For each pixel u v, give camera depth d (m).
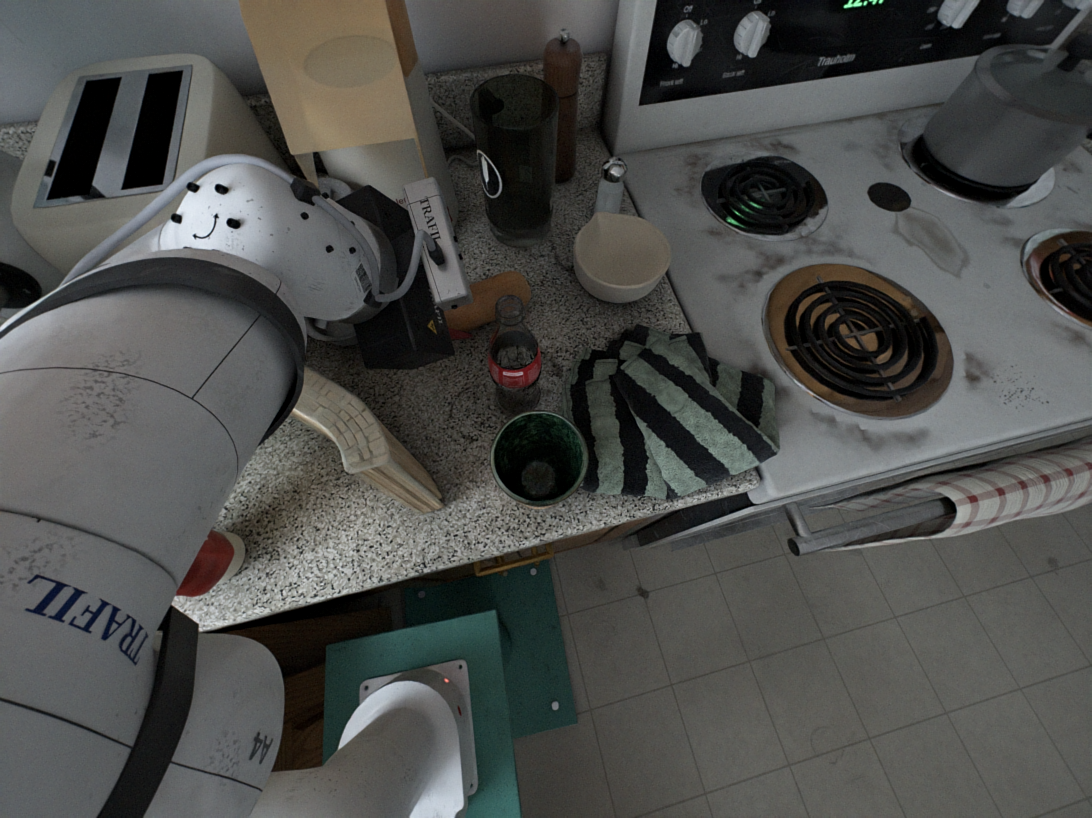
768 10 0.546
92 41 0.477
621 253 0.555
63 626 0.097
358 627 0.894
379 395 0.483
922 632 1.191
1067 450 0.572
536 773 1.050
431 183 0.299
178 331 0.144
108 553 0.108
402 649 0.527
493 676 0.516
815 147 0.683
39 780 0.092
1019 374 0.511
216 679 0.149
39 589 0.095
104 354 0.128
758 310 0.546
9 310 0.471
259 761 0.155
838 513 1.326
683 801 1.032
